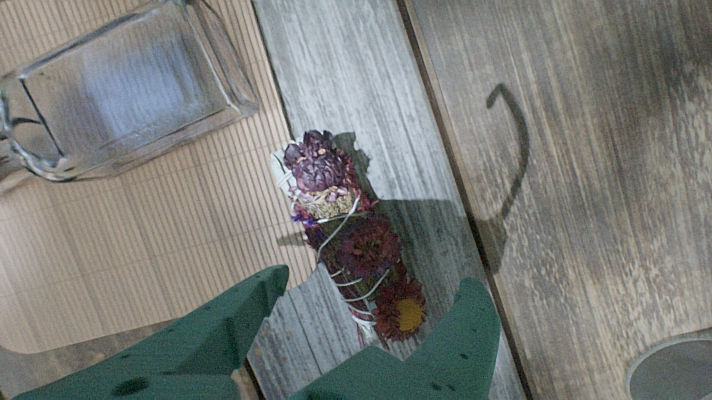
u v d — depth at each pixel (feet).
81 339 0.545
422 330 0.546
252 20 0.466
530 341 0.544
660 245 0.516
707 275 0.521
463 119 0.495
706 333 0.535
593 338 0.540
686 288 0.525
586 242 0.518
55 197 0.511
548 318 0.537
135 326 0.539
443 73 0.486
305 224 0.433
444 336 0.217
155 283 0.527
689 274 0.521
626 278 0.525
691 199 0.504
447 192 0.512
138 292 0.530
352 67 0.488
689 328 0.534
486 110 0.493
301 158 0.383
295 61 0.489
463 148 0.501
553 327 0.539
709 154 0.494
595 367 0.548
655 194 0.504
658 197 0.505
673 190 0.503
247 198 0.504
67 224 0.517
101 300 0.534
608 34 0.473
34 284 0.533
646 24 0.470
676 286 0.524
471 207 0.524
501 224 0.517
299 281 0.521
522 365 0.561
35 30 0.476
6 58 0.482
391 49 0.483
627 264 0.521
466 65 0.484
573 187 0.506
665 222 0.510
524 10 0.471
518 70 0.483
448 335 0.219
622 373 0.548
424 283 0.534
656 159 0.497
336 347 0.554
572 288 0.529
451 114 0.495
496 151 0.501
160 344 0.210
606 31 0.473
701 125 0.488
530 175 0.505
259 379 0.566
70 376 0.174
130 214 0.512
